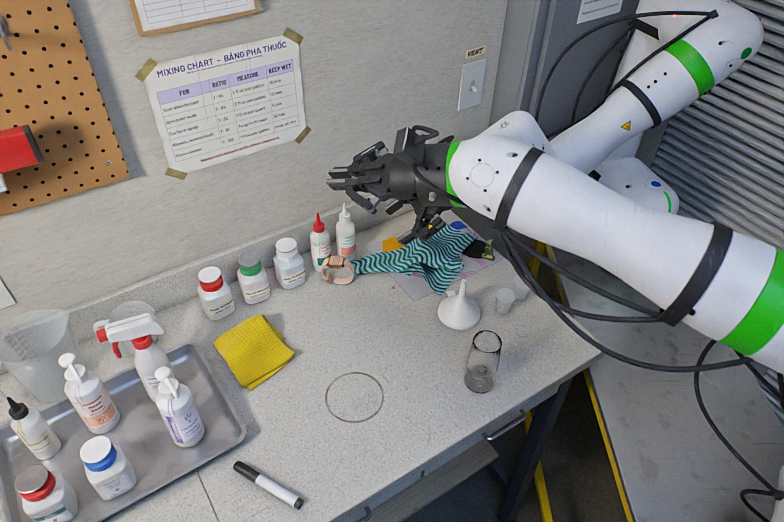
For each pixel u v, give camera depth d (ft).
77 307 3.685
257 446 3.343
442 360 3.810
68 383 3.120
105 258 3.635
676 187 5.516
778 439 3.846
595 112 3.879
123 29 2.914
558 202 2.263
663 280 2.156
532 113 4.547
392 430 3.435
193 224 3.849
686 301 2.121
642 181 4.526
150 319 3.137
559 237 2.318
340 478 3.215
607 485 6.285
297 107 3.742
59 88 2.841
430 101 4.372
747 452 3.774
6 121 2.799
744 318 2.043
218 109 3.446
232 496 3.129
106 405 3.264
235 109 3.508
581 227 2.255
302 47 3.519
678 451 3.769
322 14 3.463
